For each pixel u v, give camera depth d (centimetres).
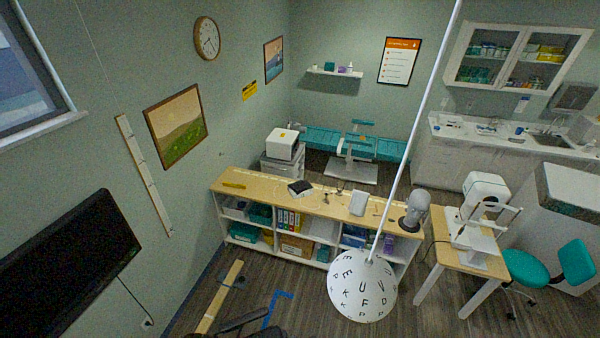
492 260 199.9
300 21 350.8
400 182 392.7
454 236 213.0
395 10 312.3
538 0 270.9
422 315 236.9
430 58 330.7
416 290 256.0
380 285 29.4
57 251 112.8
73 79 112.2
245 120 282.6
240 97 261.2
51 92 109.1
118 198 146.2
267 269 271.6
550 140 332.3
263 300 245.4
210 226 254.5
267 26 288.9
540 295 254.1
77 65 112.6
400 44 330.5
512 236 258.3
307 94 409.7
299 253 265.9
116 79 131.0
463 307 230.7
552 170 253.0
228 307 239.6
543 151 300.8
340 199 226.1
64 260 116.5
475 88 335.3
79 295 126.8
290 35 365.3
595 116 308.2
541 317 237.4
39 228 111.0
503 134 332.3
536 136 334.6
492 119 349.0
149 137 158.9
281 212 235.3
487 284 202.4
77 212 118.0
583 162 296.9
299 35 361.7
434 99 357.9
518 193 288.1
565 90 298.6
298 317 233.6
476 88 334.9
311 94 407.7
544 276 215.9
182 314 234.0
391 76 356.0
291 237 263.9
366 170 407.5
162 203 179.2
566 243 231.7
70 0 105.4
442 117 346.4
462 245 204.5
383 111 389.1
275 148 289.6
